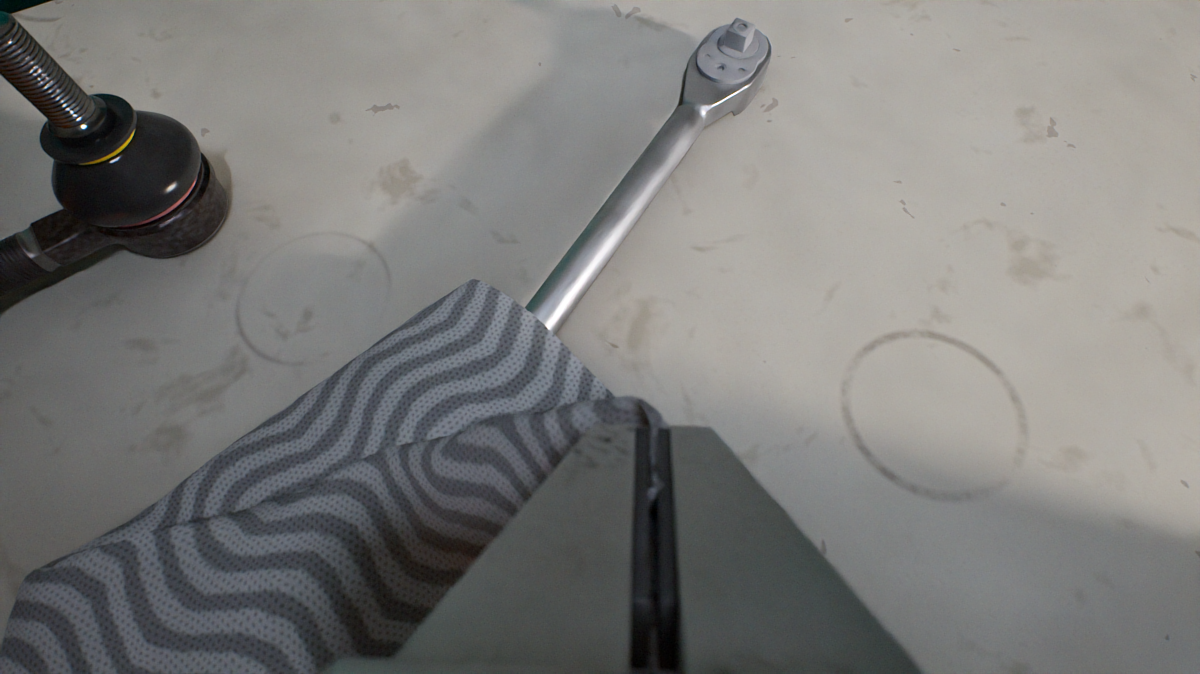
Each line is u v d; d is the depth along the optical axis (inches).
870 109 12.05
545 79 12.59
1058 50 12.61
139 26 13.52
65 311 10.49
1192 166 11.28
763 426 9.36
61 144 9.17
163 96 12.60
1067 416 9.33
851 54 12.70
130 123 9.32
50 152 9.10
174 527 7.86
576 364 9.33
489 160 11.71
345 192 11.45
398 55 12.98
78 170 9.27
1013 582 8.36
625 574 2.70
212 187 10.61
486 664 2.26
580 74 12.63
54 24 13.60
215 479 8.77
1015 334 9.92
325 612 7.40
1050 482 8.91
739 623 2.45
